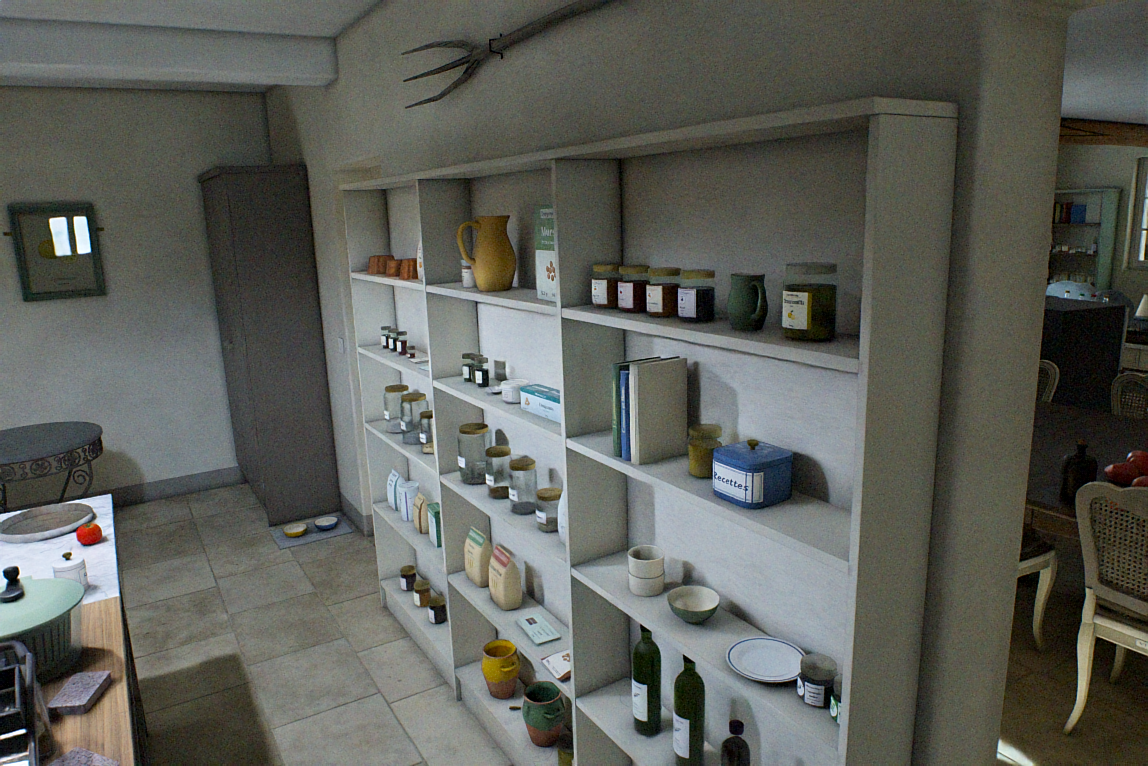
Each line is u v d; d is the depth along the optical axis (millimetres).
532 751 2411
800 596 1546
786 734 1636
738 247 1557
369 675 3093
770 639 1580
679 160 1672
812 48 1333
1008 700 2770
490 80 2358
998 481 1275
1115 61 3785
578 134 1991
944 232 1152
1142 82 4530
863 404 1127
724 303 1616
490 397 2348
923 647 1311
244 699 2952
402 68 2954
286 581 3918
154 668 3175
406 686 3008
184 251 4989
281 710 2878
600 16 1838
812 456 1468
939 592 1270
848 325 1354
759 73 1444
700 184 1626
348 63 3503
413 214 3067
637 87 1758
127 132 4711
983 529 1275
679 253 1717
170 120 4821
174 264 4971
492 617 2484
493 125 2383
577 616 2013
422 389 3262
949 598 1263
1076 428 3453
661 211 1749
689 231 1677
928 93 1163
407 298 3263
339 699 2936
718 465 1465
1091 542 2403
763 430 1571
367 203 3273
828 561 1230
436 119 2746
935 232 1140
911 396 1176
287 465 4621
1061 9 1134
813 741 1313
